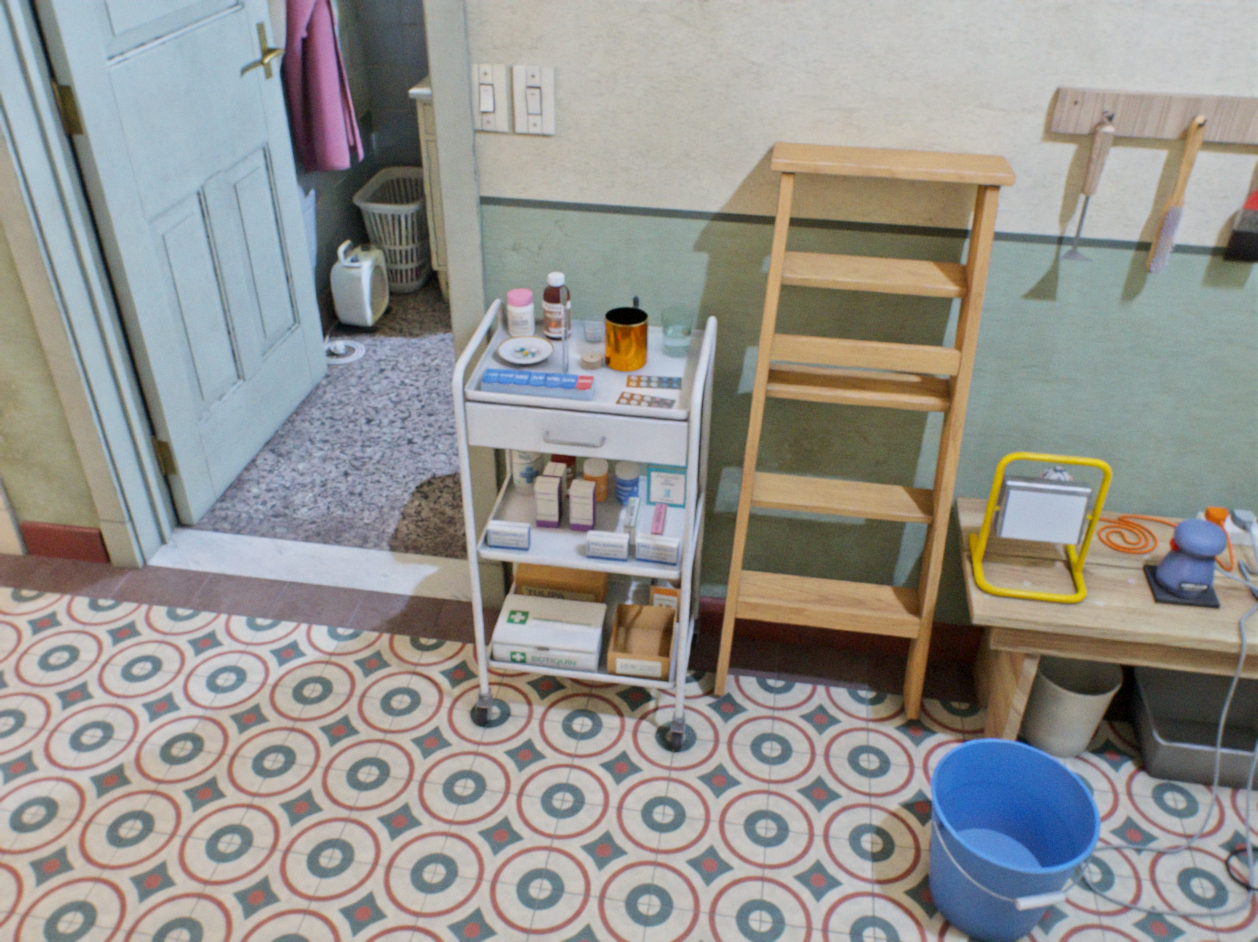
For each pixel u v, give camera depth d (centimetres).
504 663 222.2
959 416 195.2
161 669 242.0
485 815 210.8
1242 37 168.8
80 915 192.1
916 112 182.6
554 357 199.8
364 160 404.9
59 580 266.5
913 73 179.2
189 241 267.0
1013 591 194.8
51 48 216.4
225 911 193.1
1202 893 198.6
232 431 297.0
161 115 249.2
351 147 357.9
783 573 242.3
